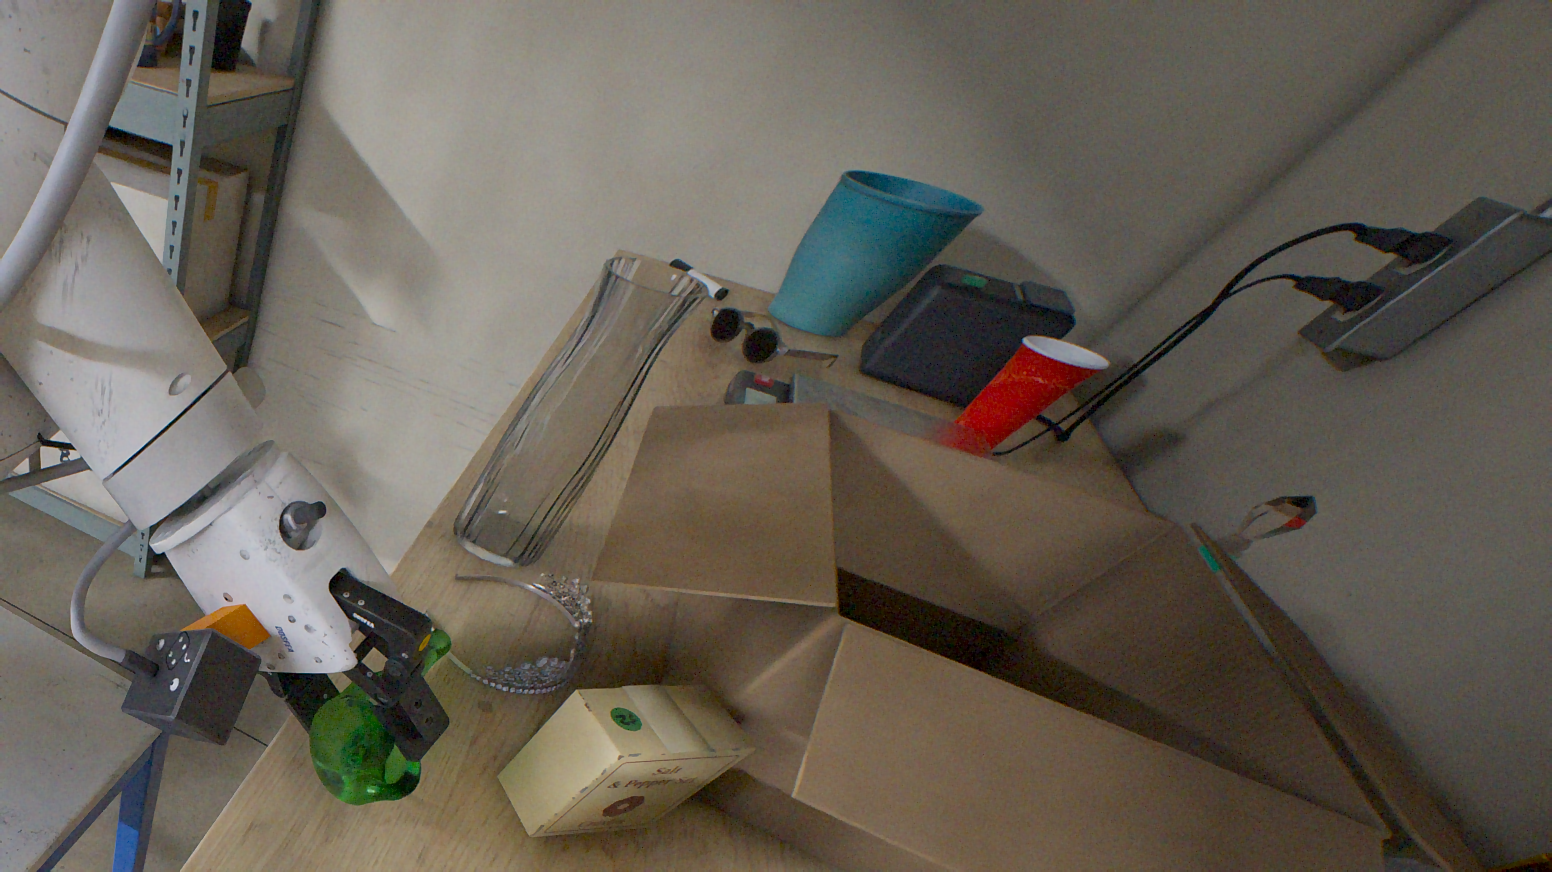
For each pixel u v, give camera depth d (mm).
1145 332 953
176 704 294
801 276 1012
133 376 263
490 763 437
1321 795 306
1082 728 303
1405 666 519
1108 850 281
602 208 1241
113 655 320
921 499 498
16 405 311
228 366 1822
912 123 1007
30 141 210
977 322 861
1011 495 472
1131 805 289
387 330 1560
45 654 492
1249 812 285
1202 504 739
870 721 309
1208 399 802
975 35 935
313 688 403
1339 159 814
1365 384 652
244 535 287
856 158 1054
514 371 1478
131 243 255
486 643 509
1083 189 966
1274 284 804
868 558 536
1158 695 394
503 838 402
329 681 407
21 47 194
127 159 1402
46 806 414
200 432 275
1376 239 620
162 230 1307
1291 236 818
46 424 336
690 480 448
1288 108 852
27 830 403
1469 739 469
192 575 342
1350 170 792
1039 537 478
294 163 1450
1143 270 982
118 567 1934
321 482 1894
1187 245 950
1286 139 866
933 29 949
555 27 1133
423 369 1572
